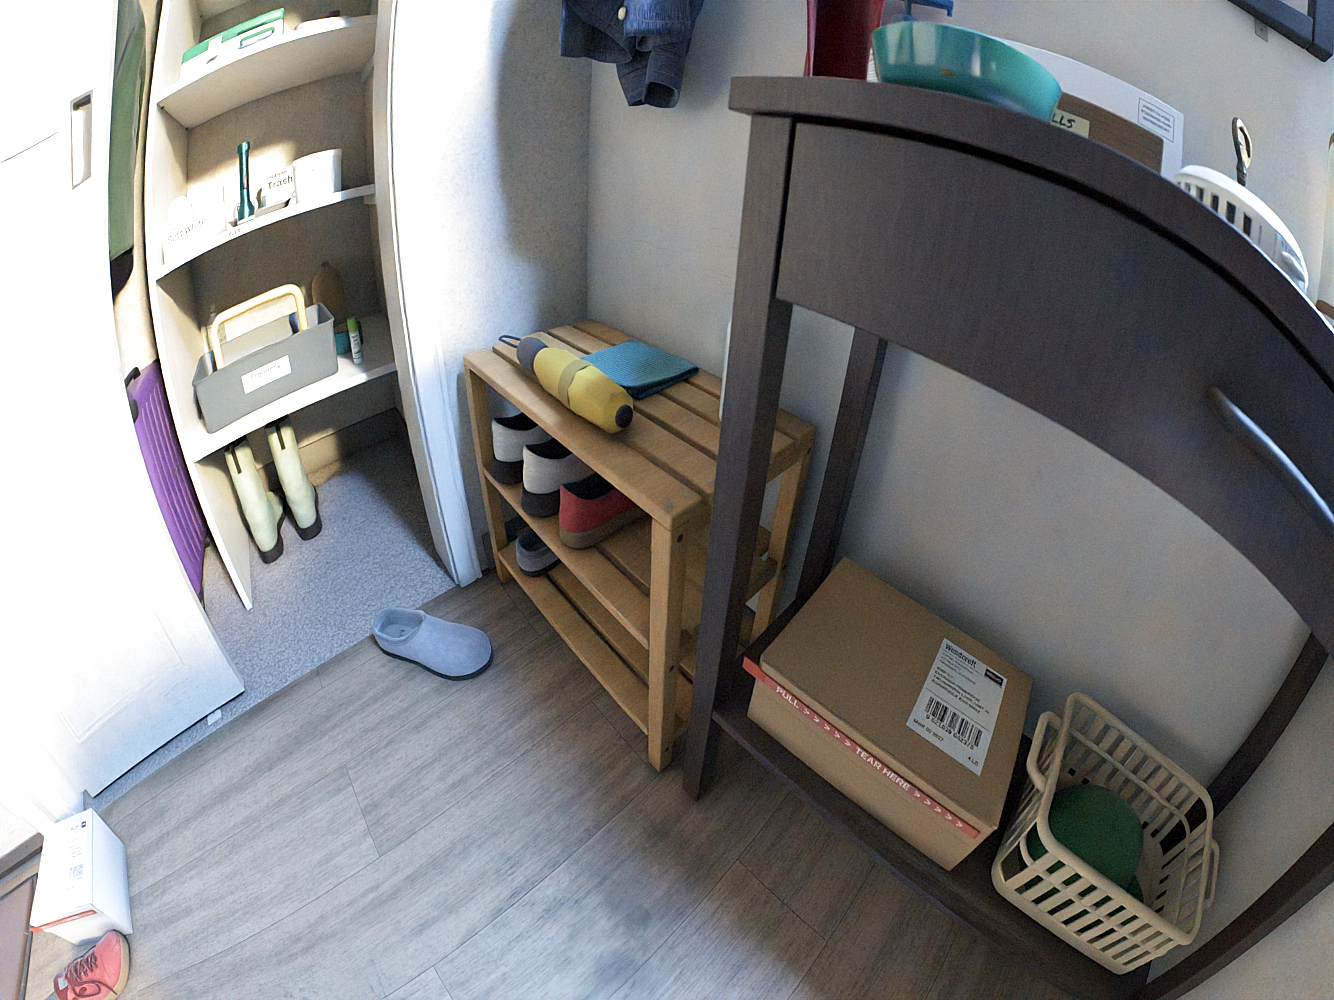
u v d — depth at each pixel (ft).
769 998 1.576
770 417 1.270
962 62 0.625
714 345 2.521
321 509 3.673
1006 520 1.696
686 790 2.317
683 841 2.137
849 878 2.013
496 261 2.563
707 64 1.901
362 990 1.232
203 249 1.614
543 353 2.112
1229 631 1.008
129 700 1.253
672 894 1.930
